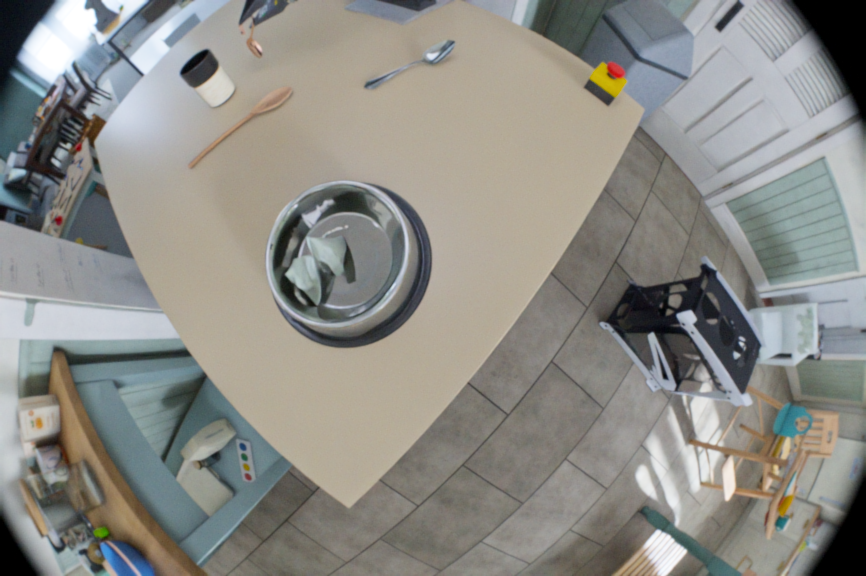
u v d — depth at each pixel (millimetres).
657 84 730
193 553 253
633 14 533
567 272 1162
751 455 619
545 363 1126
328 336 372
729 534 914
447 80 416
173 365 637
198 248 388
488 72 419
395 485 1077
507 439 1096
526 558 1025
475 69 420
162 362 600
